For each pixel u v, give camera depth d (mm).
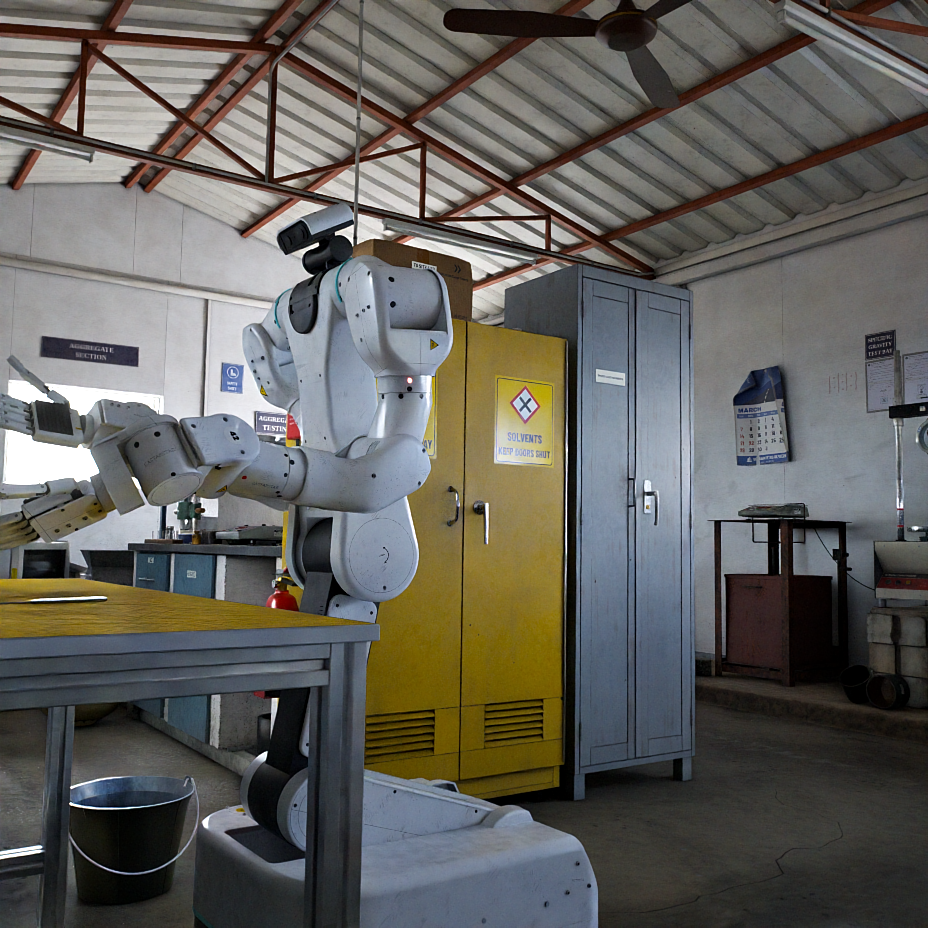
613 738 3383
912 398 5596
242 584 3767
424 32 5350
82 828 2270
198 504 5262
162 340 8055
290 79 6068
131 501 1191
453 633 3029
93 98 6096
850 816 3138
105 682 875
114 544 7728
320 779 997
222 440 1241
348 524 1558
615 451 3476
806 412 6193
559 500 3314
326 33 5557
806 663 5584
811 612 5641
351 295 1485
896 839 2894
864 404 5853
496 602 3133
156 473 1186
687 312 3739
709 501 6817
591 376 3428
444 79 5724
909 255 5669
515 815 1690
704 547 6828
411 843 1569
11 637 819
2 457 7295
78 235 7717
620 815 3106
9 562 4968
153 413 1729
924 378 5541
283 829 1496
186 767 3665
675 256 7224
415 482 1434
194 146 7097
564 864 1588
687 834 2911
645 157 6046
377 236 8023
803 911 2302
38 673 833
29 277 7486
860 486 5840
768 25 4714
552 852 1578
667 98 3552
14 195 7460
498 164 6543
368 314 1444
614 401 3488
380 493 1392
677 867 2606
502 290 8540
